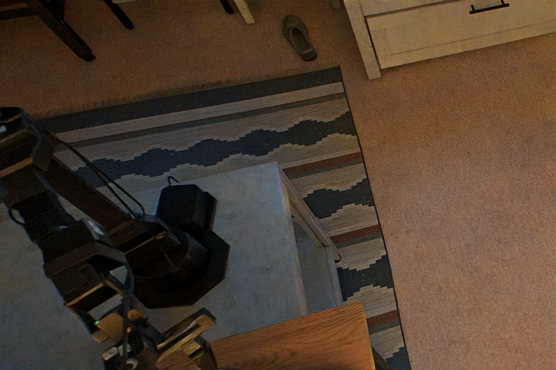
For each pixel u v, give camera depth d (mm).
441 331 1670
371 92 2143
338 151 1995
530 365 1622
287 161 1969
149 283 1078
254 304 1112
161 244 1051
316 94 2125
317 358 879
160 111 2068
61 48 2215
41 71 2155
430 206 1891
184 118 2054
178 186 1183
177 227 1141
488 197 1913
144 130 2024
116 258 698
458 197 1911
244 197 1235
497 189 1930
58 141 819
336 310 919
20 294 1119
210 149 1989
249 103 2096
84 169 1937
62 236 683
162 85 2135
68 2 2340
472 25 2103
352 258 1783
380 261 1779
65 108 2071
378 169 1965
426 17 1997
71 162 1950
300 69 2193
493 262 1788
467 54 2251
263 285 1132
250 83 2145
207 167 1951
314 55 2203
